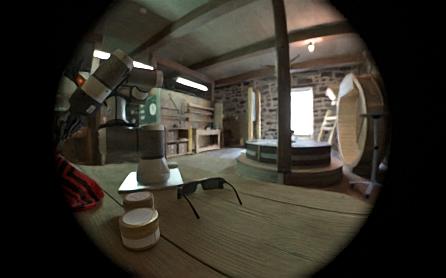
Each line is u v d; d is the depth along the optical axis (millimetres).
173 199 405
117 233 246
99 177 562
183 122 4965
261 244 233
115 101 514
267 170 2172
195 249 224
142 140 496
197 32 3444
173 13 2748
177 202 388
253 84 7091
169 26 3089
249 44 4009
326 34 2984
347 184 1904
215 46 4120
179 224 292
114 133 449
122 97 567
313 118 5714
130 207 283
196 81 7246
